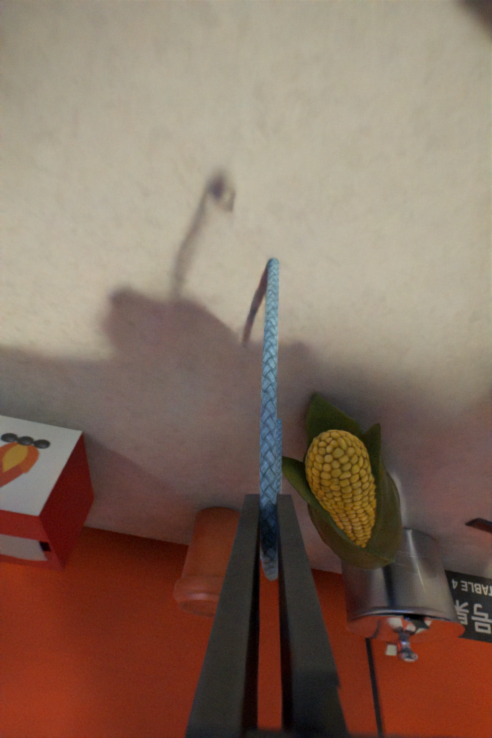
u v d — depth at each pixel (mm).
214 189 138
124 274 167
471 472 254
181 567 413
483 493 272
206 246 154
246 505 96
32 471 232
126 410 239
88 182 140
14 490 222
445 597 291
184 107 120
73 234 155
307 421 214
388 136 121
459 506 289
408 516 308
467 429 222
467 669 414
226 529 310
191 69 113
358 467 189
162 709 326
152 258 160
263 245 151
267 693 353
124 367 210
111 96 120
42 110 124
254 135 124
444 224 139
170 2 103
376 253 150
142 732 313
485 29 102
